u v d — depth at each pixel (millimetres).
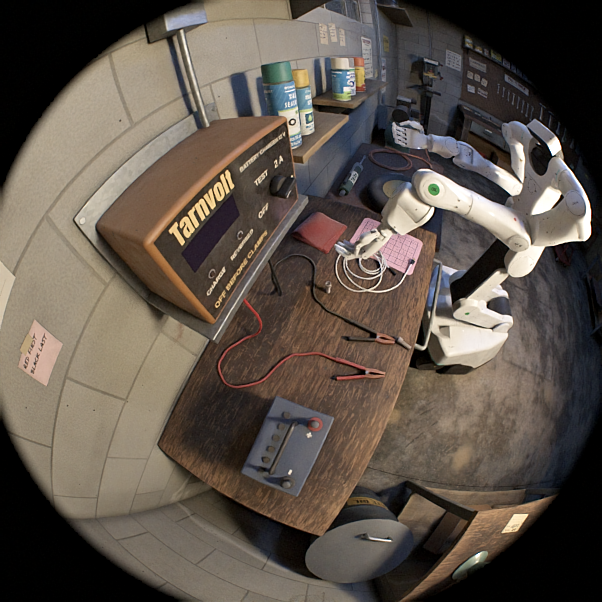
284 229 484
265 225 431
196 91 278
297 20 317
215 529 675
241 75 371
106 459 365
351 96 692
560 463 587
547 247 1715
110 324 371
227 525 766
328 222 894
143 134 273
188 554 379
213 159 274
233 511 960
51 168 134
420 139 648
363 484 1099
